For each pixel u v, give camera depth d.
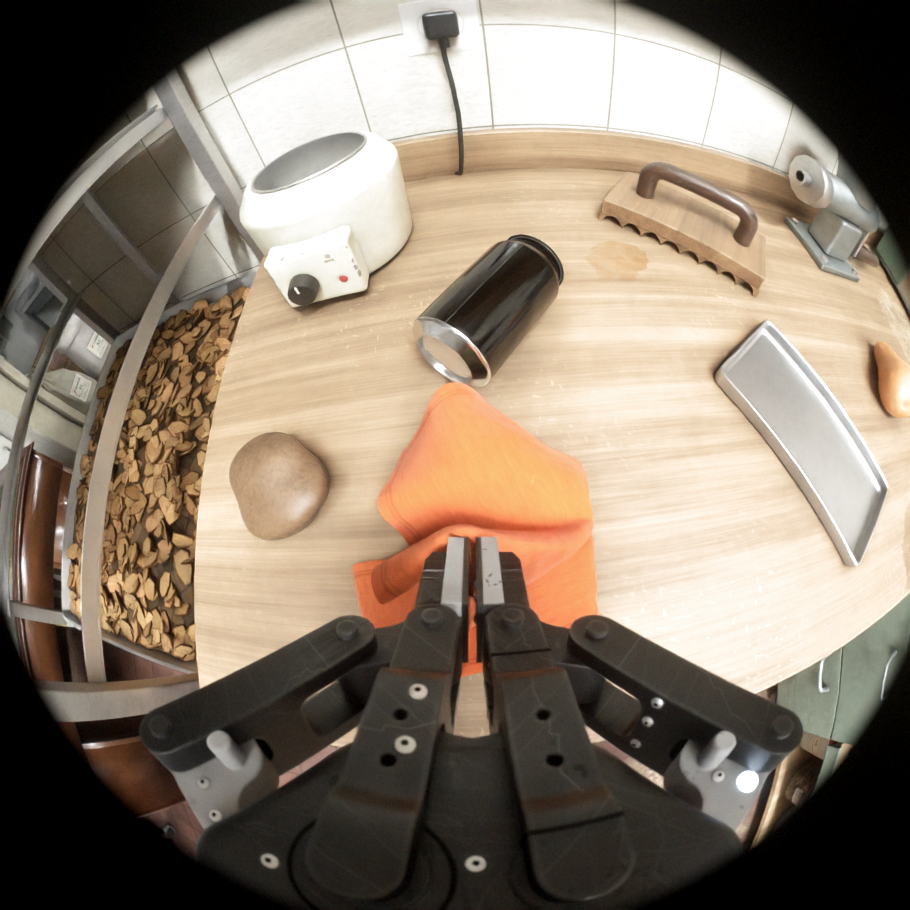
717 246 0.274
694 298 0.287
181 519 0.370
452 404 0.196
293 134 0.308
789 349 0.248
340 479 0.263
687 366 0.264
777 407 0.240
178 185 0.316
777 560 0.204
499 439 0.183
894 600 0.158
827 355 0.253
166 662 0.291
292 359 0.308
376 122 0.318
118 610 0.330
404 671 0.059
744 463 0.232
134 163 0.241
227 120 0.254
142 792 0.467
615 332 0.281
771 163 0.294
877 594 0.168
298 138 0.316
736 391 0.238
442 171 0.385
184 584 0.339
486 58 0.241
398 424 0.273
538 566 0.154
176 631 0.320
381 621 0.205
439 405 0.200
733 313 0.279
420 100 0.295
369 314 0.314
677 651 0.197
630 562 0.222
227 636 0.230
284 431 0.283
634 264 0.307
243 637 0.229
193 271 0.479
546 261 0.239
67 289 0.350
